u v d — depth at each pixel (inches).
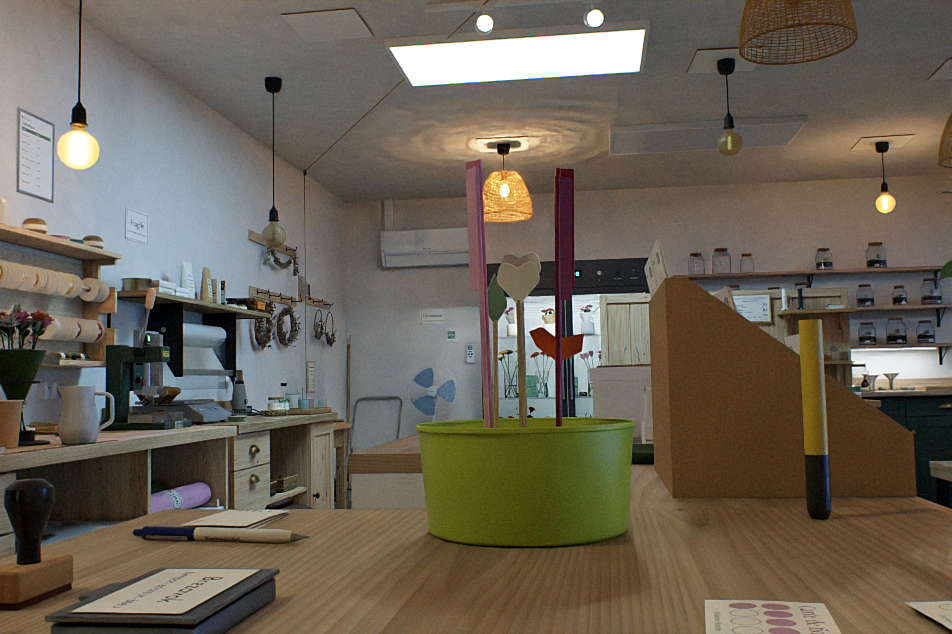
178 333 171.11
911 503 30.05
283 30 161.76
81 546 25.22
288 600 18.41
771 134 232.70
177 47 168.65
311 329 273.78
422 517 29.42
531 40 164.95
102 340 149.90
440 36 164.97
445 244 302.59
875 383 288.39
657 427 40.04
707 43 172.44
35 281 130.16
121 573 21.42
